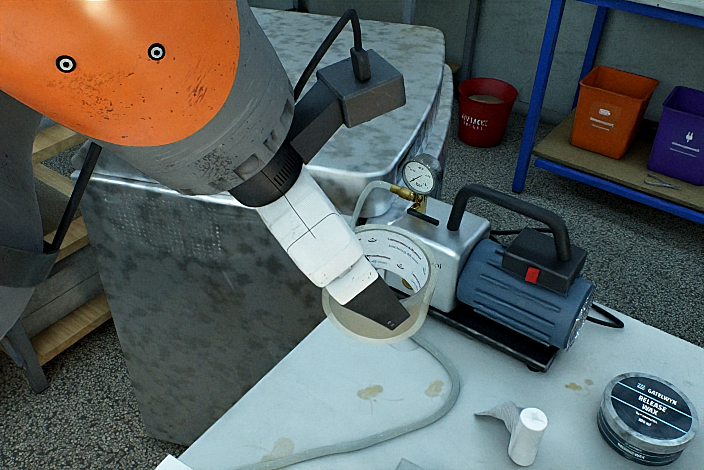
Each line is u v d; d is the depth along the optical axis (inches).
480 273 34.20
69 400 73.34
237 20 11.93
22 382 75.20
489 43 127.86
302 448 30.72
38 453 67.92
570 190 109.73
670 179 98.56
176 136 12.12
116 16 9.88
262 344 53.93
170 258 50.34
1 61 9.81
